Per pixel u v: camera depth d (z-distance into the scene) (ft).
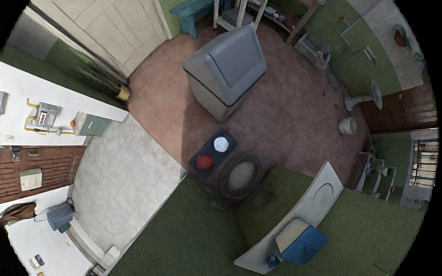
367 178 3.483
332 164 4.147
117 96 3.643
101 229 4.019
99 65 2.586
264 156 4.166
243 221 3.146
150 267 0.692
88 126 3.167
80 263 2.250
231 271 1.205
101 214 4.058
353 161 4.145
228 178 3.857
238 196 3.769
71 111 2.533
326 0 1.547
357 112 4.241
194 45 4.313
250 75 1.956
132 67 4.055
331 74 4.303
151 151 4.161
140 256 0.738
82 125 2.862
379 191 2.247
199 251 1.322
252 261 1.238
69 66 1.635
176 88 4.246
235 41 1.474
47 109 1.366
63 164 3.051
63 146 2.752
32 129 1.088
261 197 3.393
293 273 0.912
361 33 1.477
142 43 3.548
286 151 4.171
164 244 1.086
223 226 2.446
